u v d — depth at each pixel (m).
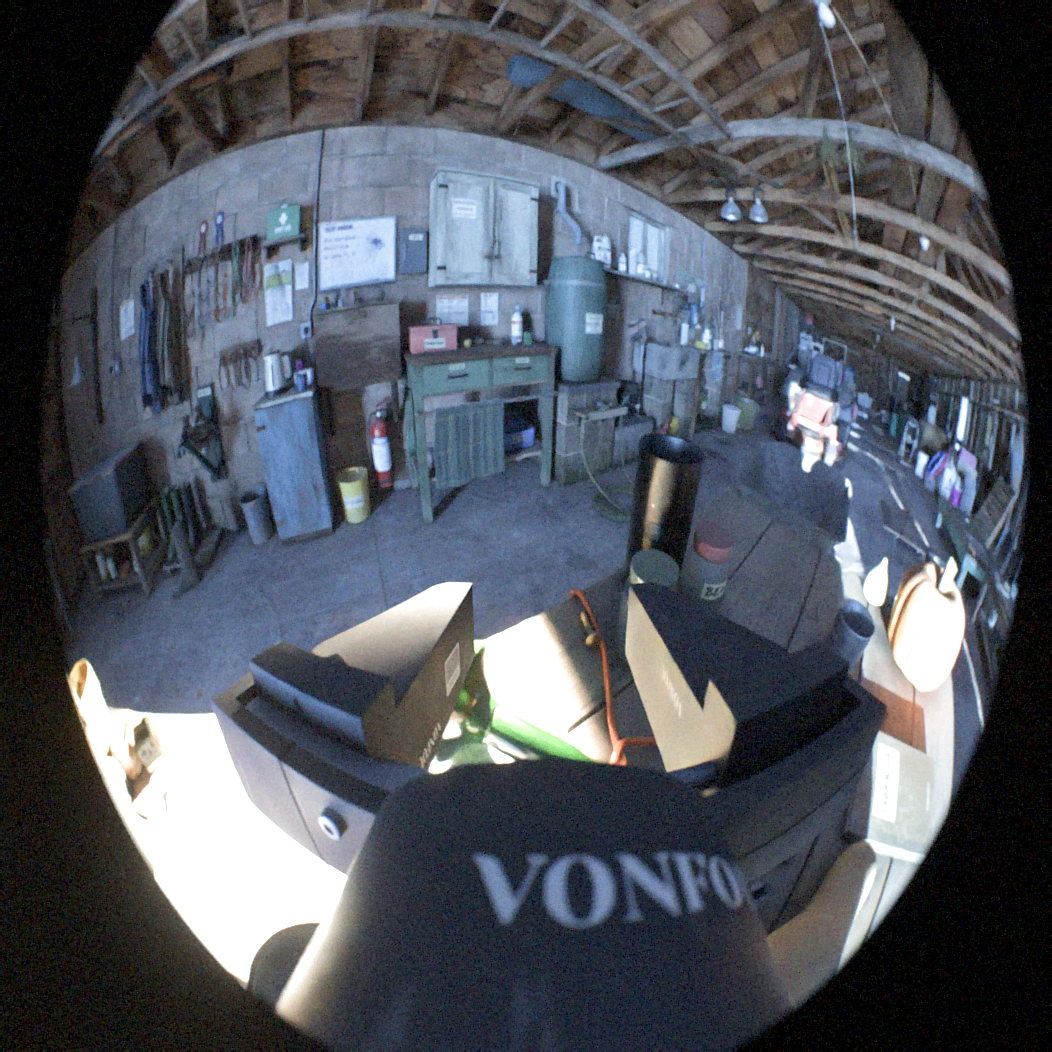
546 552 1.938
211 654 0.873
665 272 3.648
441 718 0.079
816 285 4.702
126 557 0.827
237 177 1.128
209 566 1.338
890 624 0.262
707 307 4.293
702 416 4.240
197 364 1.297
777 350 6.805
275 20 0.577
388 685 0.052
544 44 0.995
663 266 3.633
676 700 0.064
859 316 4.974
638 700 0.337
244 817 0.124
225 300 1.310
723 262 4.328
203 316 1.223
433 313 2.306
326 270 1.761
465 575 1.736
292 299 1.672
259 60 0.736
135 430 0.948
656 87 1.930
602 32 1.051
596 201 2.803
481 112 2.085
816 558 0.510
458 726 0.235
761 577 0.495
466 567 1.792
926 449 3.086
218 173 1.008
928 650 0.141
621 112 1.958
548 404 2.434
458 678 0.099
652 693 0.083
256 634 1.101
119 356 0.709
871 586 0.349
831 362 3.442
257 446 1.744
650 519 0.422
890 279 2.063
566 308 2.385
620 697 0.344
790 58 1.088
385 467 2.224
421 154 1.883
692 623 0.085
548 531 2.120
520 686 0.360
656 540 0.422
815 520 1.305
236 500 1.695
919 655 0.159
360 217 1.799
